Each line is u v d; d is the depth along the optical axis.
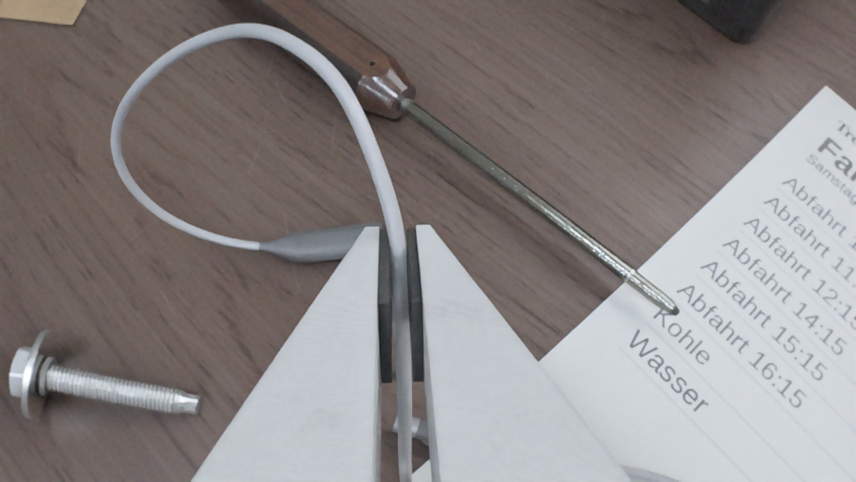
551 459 0.082
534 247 0.292
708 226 0.297
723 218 0.299
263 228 0.292
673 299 0.282
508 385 0.096
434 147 0.311
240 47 0.333
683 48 0.342
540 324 0.277
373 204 0.298
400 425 0.169
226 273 0.282
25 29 0.337
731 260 0.291
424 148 0.311
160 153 0.306
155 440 0.253
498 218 0.297
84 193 0.296
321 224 0.293
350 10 0.345
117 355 0.266
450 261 0.134
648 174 0.309
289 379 0.098
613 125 0.319
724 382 0.268
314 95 0.321
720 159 0.314
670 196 0.304
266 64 0.329
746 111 0.326
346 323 0.113
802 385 0.267
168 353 0.267
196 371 0.265
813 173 0.311
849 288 0.286
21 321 0.270
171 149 0.307
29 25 0.338
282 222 0.293
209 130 0.312
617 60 0.336
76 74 0.324
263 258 0.286
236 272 0.283
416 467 0.252
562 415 0.090
